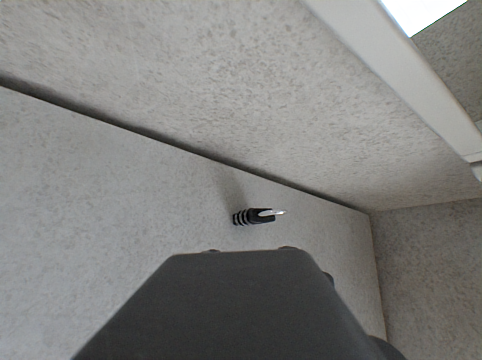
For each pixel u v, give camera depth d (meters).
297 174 0.411
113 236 0.240
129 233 0.250
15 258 0.195
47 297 0.200
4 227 0.196
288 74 0.205
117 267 0.235
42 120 0.233
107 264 0.230
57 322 0.199
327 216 0.463
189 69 0.209
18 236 0.200
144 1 0.157
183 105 0.257
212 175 0.332
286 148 0.328
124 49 0.194
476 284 0.420
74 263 0.216
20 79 0.238
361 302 0.450
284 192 0.409
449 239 0.466
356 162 0.351
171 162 0.301
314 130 0.282
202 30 0.173
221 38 0.178
